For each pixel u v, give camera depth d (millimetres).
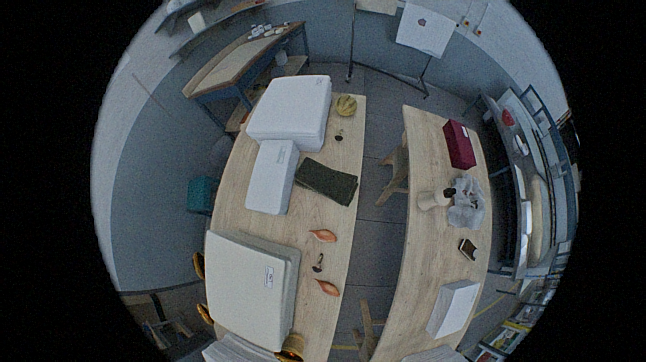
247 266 270
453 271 378
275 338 198
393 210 1213
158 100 355
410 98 1681
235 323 198
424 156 536
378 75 1840
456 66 1287
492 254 954
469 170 518
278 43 936
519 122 765
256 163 429
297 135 434
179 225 752
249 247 301
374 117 1537
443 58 1283
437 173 513
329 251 429
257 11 759
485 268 352
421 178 506
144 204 361
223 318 197
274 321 221
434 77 1701
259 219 459
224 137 1150
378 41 1423
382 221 1184
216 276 249
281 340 214
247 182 502
